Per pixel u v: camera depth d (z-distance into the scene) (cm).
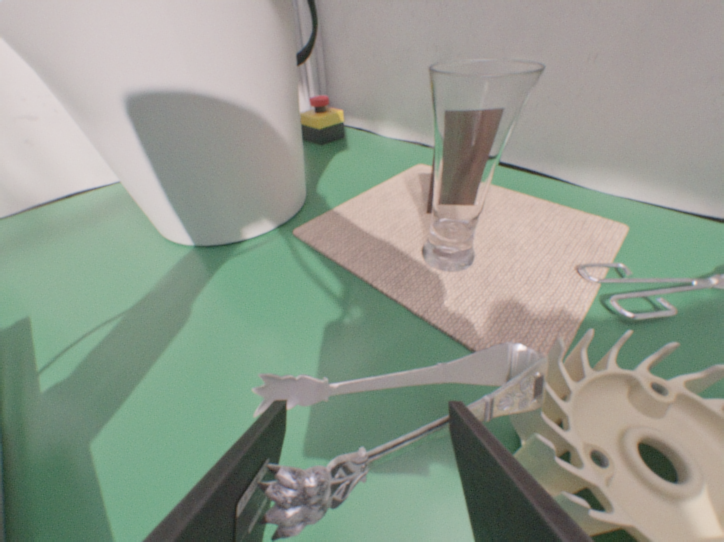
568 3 34.8
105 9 19.0
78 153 46.4
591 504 15.4
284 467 7.2
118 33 19.9
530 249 31.1
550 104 41.0
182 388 21.5
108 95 22.4
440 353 22.7
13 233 39.4
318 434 18.7
